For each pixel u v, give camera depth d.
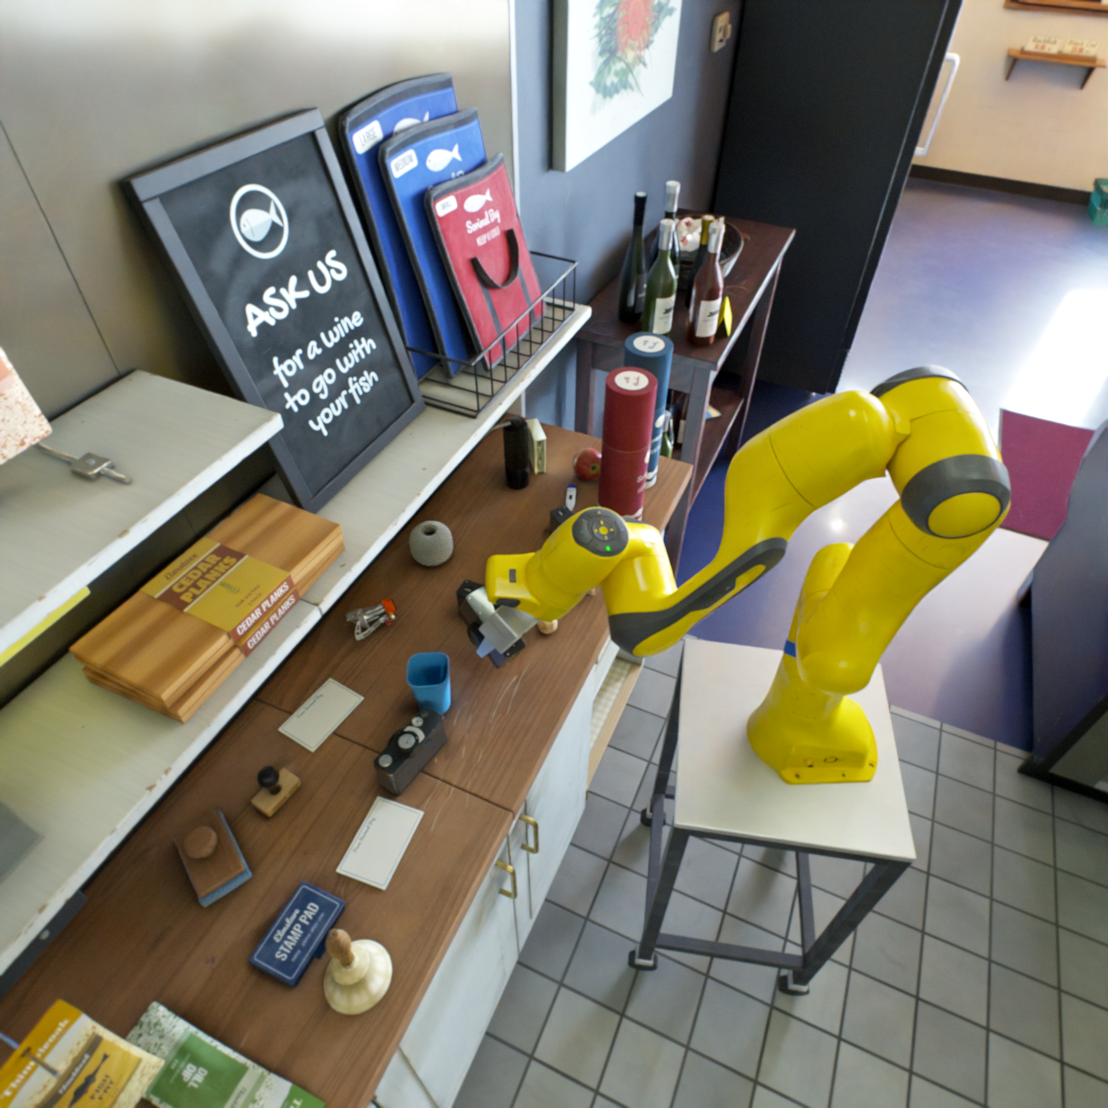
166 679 0.771
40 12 0.635
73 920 0.955
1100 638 1.885
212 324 0.839
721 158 3.036
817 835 1.172
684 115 2.404
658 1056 1.619
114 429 0.741
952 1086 1.598
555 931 1.794
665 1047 1.632
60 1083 0.648
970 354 3.847
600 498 1.485
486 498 1.570
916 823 2.019
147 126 0.753
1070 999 1.725
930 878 1.914
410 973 0.924
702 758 1.262
